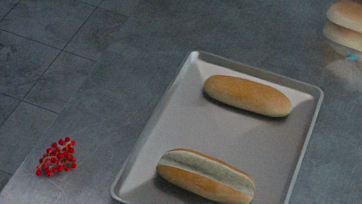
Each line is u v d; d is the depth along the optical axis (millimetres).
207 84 1234
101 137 1171
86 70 2558
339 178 1148
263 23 1417
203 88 1270
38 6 2795
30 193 1080
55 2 2821
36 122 2362
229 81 1225
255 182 1127
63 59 2590
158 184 1109
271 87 1223
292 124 1223
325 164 1167
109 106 1223
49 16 2757
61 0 2833
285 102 1210
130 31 1368
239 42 1370
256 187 1120
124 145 1163
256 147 1180
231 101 1221
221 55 1339
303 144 1172
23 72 2526
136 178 1114
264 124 1218
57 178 1105
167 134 1185
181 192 1102
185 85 1272
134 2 2860
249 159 1160
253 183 1084
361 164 1173
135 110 1221
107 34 2705
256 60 1336
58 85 2493
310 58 1352
